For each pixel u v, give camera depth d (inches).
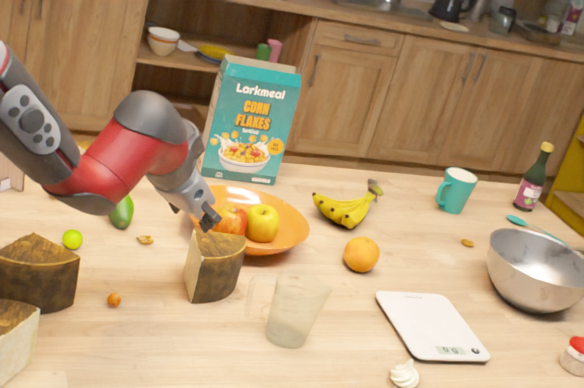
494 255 73.67
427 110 182.60
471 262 80.60
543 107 192.88
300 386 56.93
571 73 190.89
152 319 59.21
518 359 67.33
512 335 70.43
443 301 70.95
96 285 61.06
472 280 77.34
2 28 143.98
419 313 68.16
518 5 191.72
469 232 86.66
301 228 73.08
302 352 60.43
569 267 78.04
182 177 52.41
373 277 72.94
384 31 169.29
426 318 67.75
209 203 56.33
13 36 144.94
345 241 77.56
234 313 62.52
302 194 84.17
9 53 39.09
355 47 168.78
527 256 79.61
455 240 84.04
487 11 202.61
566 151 201.83
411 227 84.03
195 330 59.39
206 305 62.49
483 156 194.21
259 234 71.44
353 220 77.95
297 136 174.13
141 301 60.77
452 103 183.59
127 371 53.65
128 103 47.69
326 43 166.13
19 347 49.70
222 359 57.29
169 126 48.03
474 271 79.07
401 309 67.97
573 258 77.80
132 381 52.93
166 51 159.68
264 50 166.29
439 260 79.18
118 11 149.37
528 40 186.28
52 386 50.67
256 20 182.65
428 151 187.88
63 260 55.55
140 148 47.26
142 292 61.80
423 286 73.87
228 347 58.65
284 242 72.38
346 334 63.98
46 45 147.91
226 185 75.58
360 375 59.83
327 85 171.12
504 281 72.85
